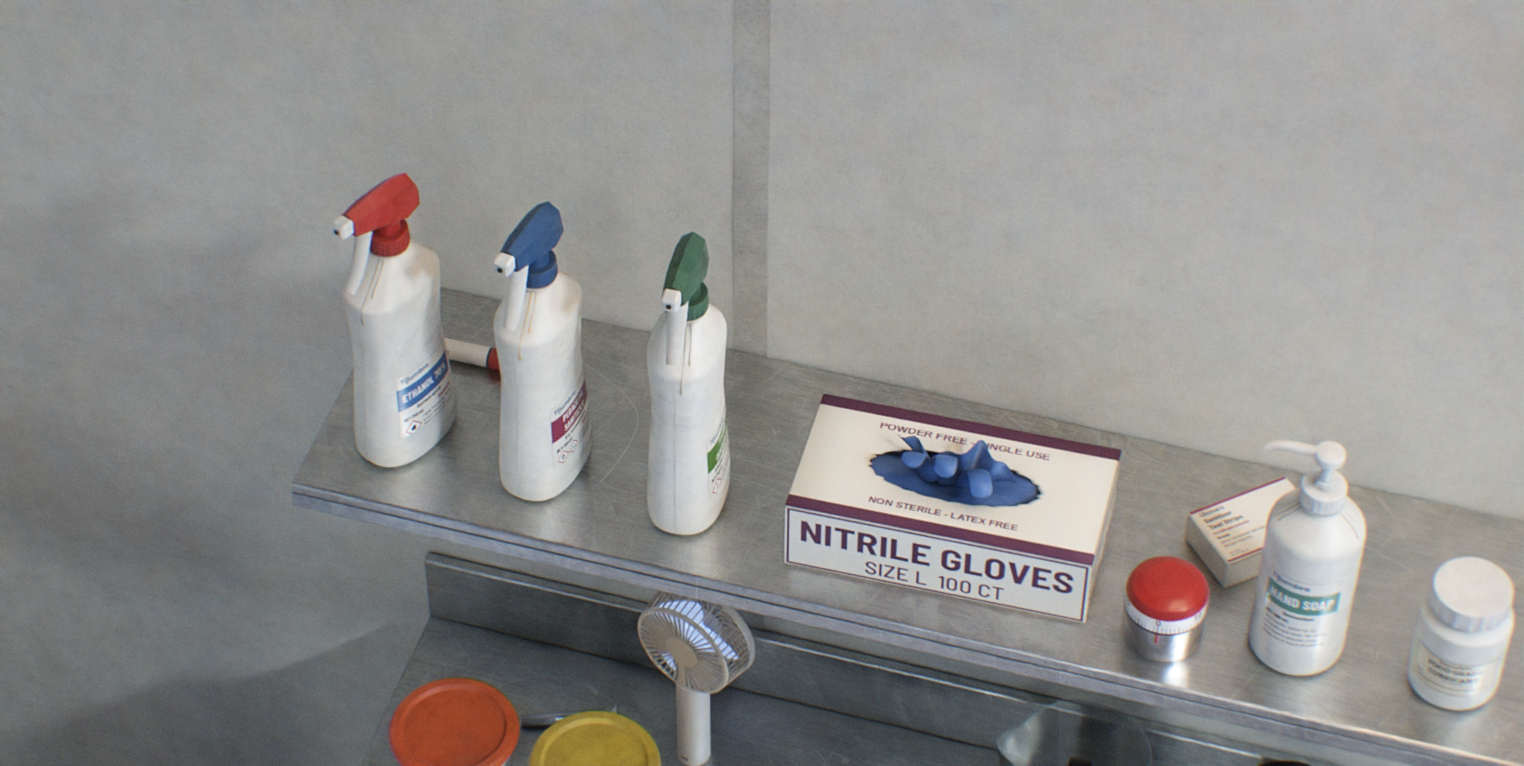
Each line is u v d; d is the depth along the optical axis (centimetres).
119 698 343.6
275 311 294.1
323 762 340.7
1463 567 248.9
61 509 323.8
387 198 253.7
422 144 274.2
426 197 278.4
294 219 285.1
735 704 308.6
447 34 264.7
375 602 319.3
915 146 258.3
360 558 315.2
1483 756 250.1
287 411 303.3
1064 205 258.0
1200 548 263.0
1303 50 240.8
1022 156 255.7
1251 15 240.0
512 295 252.8
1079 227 259.1
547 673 311.1
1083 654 256.9
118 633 335.5
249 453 309.1
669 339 250.6
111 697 343.9
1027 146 254.9
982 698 300.2
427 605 317.2
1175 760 298.2
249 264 290.8
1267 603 251.5
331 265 287.7
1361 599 260.8
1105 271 261.5
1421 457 265.4
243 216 286.7
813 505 258.5
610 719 295.1
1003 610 260.0
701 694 296.6
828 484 260.0
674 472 260.3
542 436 262.6
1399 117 242.4
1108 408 271.9
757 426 273.7
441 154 274.3
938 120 255.7
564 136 268.7
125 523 322.3
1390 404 262.4
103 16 274.8
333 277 288.7
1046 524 257.2
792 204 266.5
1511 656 256.8
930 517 257.6
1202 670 255.8
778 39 254.8
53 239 296.2
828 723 307.0
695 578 262.5
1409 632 258.5
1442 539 265.1
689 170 267.2
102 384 308.5
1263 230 253.8
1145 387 269.0
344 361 296.1
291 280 290.6
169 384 305.6
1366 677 255.4
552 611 309.9
